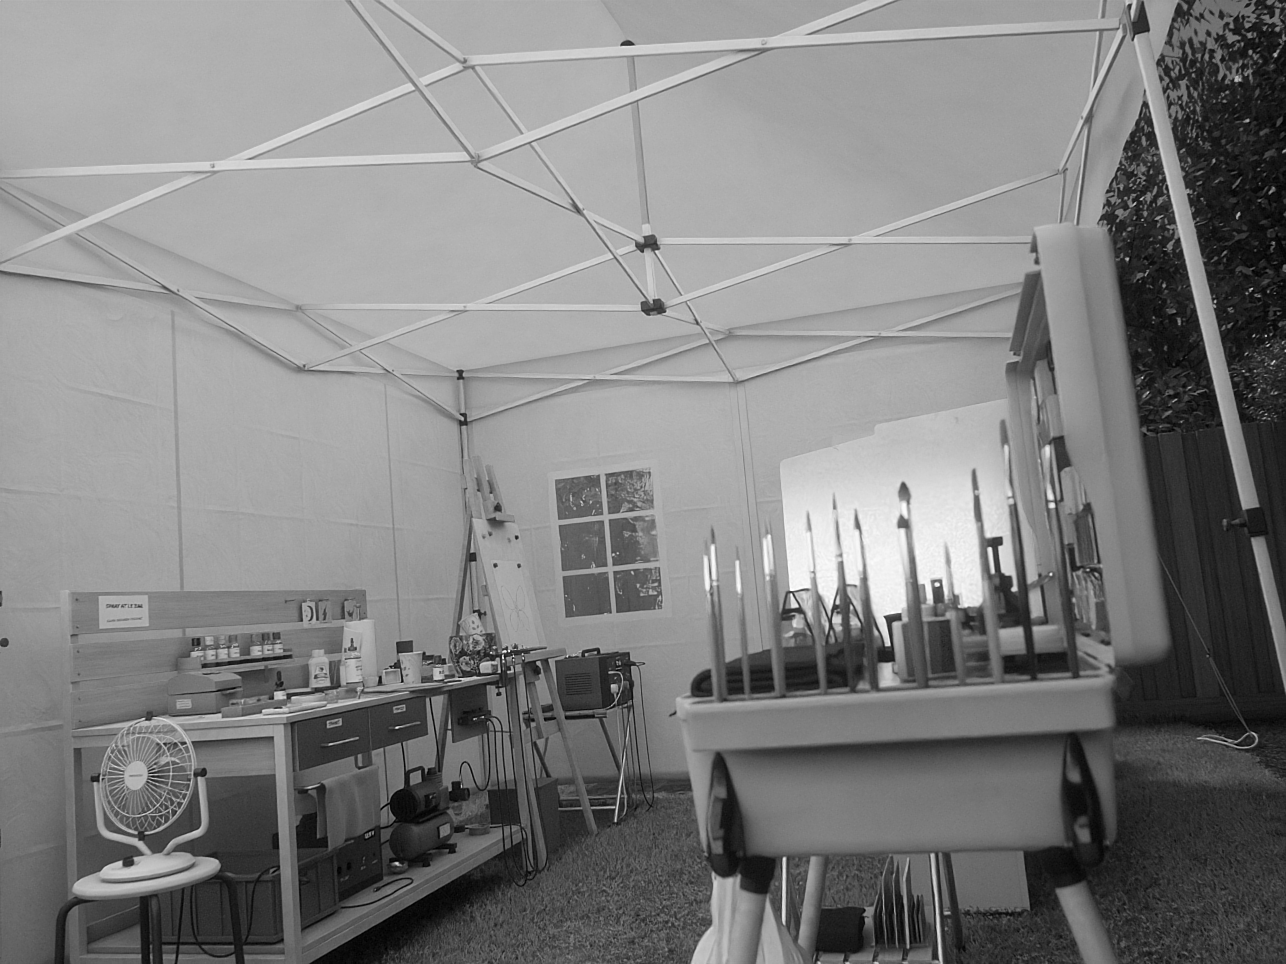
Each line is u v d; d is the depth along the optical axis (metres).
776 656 0.964
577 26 3.835
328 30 3.075
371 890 3.147
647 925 3.189
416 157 2.618
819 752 0.992
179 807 3.459
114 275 3.492
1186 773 4.744
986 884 3.035
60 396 3.189
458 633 4.587
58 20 2.624
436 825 3.511
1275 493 6.333
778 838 1.001
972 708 0.895
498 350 5.721
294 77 3.183
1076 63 3.033
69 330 3.253
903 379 5.229
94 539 3.250
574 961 2.934
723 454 5.442
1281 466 6.326
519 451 5.749
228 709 2.781
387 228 4.260
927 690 0.904
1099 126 3.243
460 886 3.863
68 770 2.826
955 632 0.949
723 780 1.010
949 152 3.917
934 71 3.294
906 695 0.908
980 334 5.113
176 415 3.670
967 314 5.187
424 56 3.430
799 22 3.224
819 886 1.632
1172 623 6.420
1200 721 6.316
